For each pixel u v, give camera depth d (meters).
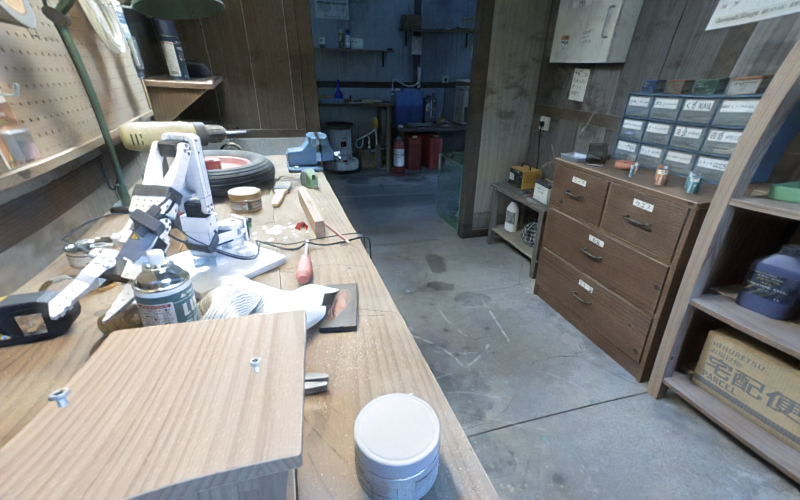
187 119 2.266
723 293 1.559
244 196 1.154
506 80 2.744
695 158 1.712
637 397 1.716
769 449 1.435
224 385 0.313
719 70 1.788
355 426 0.436
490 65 2.670
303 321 0.386
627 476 1.407
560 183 2.085
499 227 3.015
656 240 1.612
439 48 5.070
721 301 1.508
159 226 0.588
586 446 1.494
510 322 2.156
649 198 1.619
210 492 0.275
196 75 1.978
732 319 1.410
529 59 2.738
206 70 2.058
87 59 1.146
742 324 1.387
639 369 1.775
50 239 0.897
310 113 2.437
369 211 3.675
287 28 2.243
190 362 0.335
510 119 2.866
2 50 0.853
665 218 1.567
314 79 2.374
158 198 0.663
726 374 1.542
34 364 0.615
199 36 2.147
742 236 1.590
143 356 0.343
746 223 1.566
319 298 0.687
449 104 5.385
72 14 1.152
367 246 2.985
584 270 2.006
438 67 5.155
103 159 1.190
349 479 0.444
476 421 1.570
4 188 0.733
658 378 1.682
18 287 0.801
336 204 1.254
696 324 1.736
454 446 0.482
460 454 0.473
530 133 2.968
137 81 1.499
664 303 1.625
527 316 2.211
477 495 0.432
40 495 0.253
